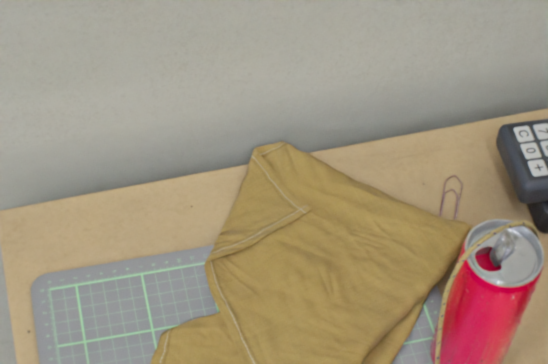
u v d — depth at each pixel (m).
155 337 0.779
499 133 0.849
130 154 0.905
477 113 0.985
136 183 0.936
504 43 0.919
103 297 0.799
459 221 0.822
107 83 0.834
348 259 0.814
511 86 0.967
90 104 0.847
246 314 0.783
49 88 0.822
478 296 0.673
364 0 0.838
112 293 0.801
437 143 0.906
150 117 0.877
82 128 0.865
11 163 0.874
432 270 0.803
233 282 0.807
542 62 0.952
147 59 0.826
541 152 0.829
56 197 0.922
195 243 0.836
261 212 0.846
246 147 0.937
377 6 0.846
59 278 0.808
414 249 0.818
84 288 0.803
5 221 0.843
